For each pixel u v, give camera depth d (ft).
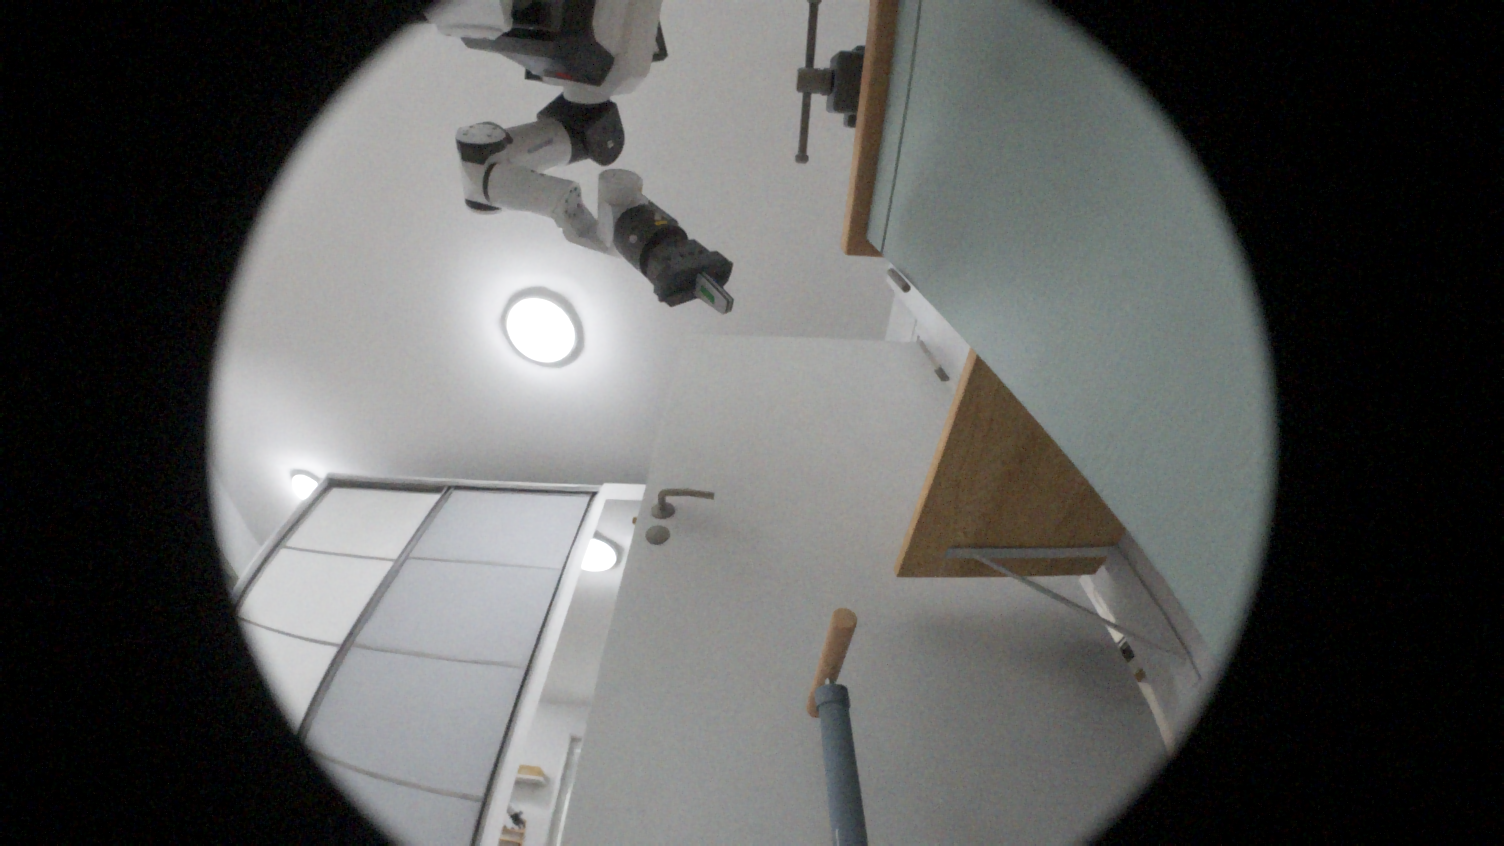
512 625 6.489
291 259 6.843
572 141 2.699
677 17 5.226
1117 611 2.660
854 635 2.693
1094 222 0.573
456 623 6.433
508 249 6.948
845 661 2.558
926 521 2.410
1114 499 0.541
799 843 1.829
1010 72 0.741
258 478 9.860
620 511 8.249
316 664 5.726
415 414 8.751
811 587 2.964
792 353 5.822
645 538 3.248
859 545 3.269
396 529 7.983
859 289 7.323
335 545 7.550
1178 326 0.446
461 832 4.284
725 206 6.619
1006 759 2.106
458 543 7.665
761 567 3.080
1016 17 0.687
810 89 1.698
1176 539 0.442
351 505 8.385
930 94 1.111
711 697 2.368
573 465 9.475
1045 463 2.180
